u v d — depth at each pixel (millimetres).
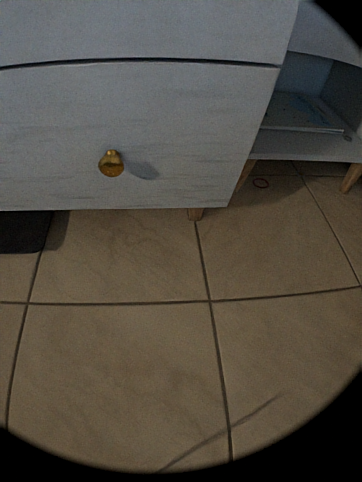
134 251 471
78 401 308
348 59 293
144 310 398
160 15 192
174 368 340
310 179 619
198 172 345
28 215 495
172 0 182
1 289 412
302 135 513
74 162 323
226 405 308
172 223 517
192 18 194
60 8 182
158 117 274
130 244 481
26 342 357
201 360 348
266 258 464
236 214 536
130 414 300
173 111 269
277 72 232
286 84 644
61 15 187
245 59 223
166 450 269
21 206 393
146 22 196
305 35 275
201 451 266
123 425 290
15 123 270
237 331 375
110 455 262
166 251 472
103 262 454
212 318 392
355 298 404
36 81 233
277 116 544
